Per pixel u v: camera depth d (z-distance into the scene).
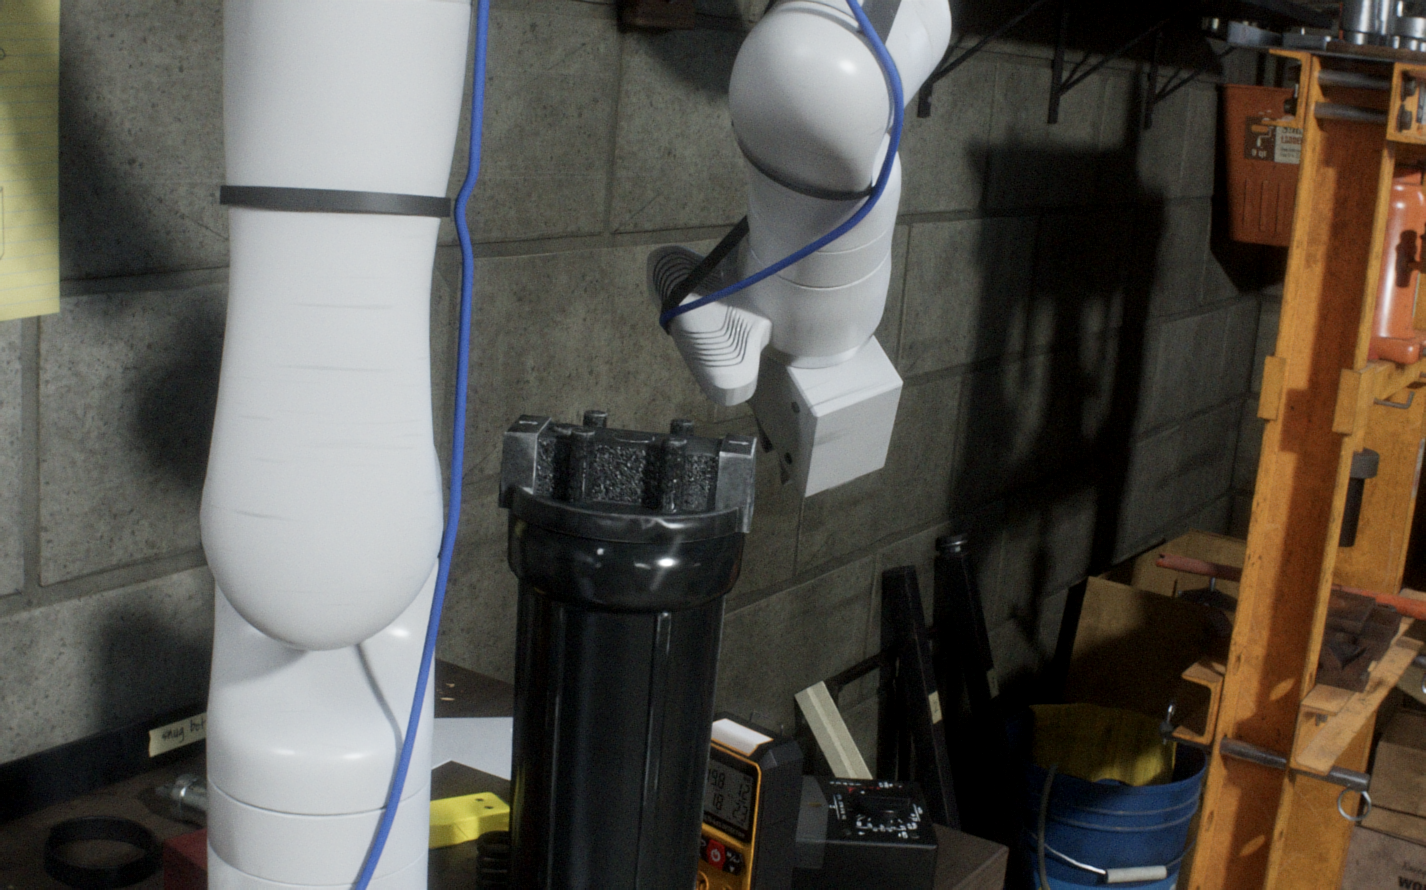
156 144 1.111
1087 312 2.618
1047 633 2.733
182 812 1.022
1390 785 2.634
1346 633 1.894
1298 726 1.725
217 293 1.180
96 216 1.081
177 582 1.196
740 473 0.793
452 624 1.466
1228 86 2.953
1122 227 2.686
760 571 1.902
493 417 1.463
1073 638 2.752
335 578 0.623
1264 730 1.805
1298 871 2.237
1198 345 3.151
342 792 0.658
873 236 0.786
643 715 0.798
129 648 1.168
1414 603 2.037
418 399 0.625
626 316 1.601
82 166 1.064
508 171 1.420
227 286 1.188
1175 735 1.801
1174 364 3.045
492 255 1.431
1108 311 2.698
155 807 1.049
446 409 1.417
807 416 0.857
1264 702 1.802
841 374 0.860
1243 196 2.986
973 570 2.282
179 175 1.132
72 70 1.042
